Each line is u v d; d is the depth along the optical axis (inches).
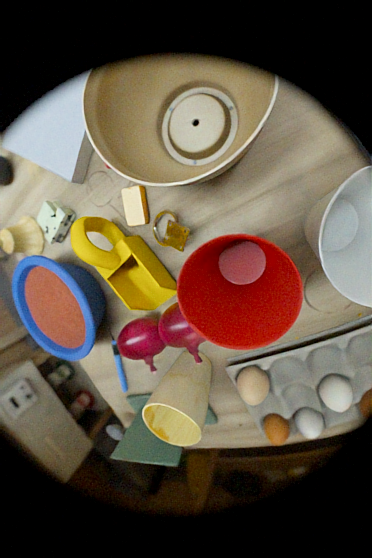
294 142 7.73
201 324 7.16
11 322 69.23
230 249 10.06
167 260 11.53
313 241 6.01
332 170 7.59
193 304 7.43
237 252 10.00
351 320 9.24
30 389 45.34
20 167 12.91
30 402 44.07
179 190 10.04
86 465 70.48
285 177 8.33
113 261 9.77
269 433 10.90
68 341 13.12
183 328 9.37
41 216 12.30
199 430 9.51
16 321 70.88
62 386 76.80
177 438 9.89
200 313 7.51
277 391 10.48
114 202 11.42
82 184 11.72
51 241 12.72
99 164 10.94
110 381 17.11
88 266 13.62
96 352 16.39
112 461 60.84
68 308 11.74
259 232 9.47
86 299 10.82
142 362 14.95
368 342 8.97
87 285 12.06
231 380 12.83
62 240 13.67
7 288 71.85
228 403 13.57
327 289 9.22
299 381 10.34
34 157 11.03
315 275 9.22
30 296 12.87
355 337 9.20
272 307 7.26
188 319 6.88
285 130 7.68
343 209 7.84
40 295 12.35
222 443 15.25
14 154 12.74
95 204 11.87
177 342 9.81
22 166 12.82
